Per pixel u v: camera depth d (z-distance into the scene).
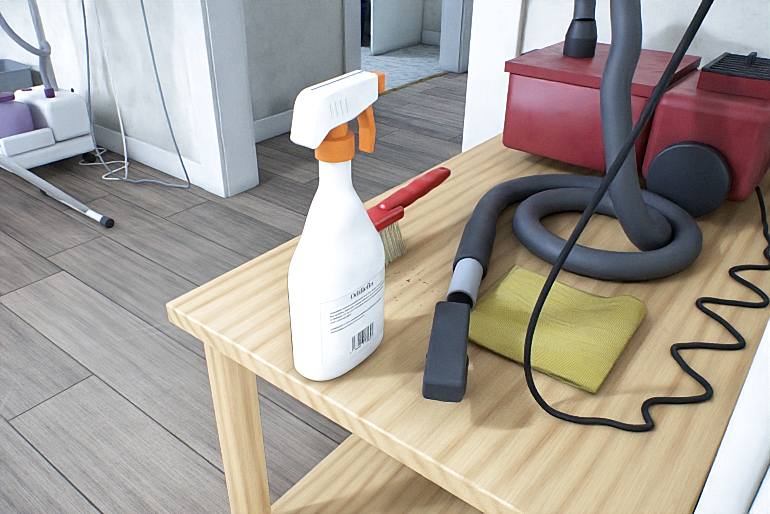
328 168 0.517
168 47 2.031
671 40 1.114
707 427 0.546
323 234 0.529
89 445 1.172
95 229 1.923
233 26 1.934
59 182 2.230
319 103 0.474
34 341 1.441
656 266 0.735
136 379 1.333
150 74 2.153
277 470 1.127
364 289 0.572
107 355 1.401
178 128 2.174
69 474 1.113
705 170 0.857
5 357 1.390
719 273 0.772
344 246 0.541
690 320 0.685
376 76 0.517
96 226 1.940
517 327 0.659
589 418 0.545
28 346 1.424
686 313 0.696
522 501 0.476
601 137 0.952
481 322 0.664
